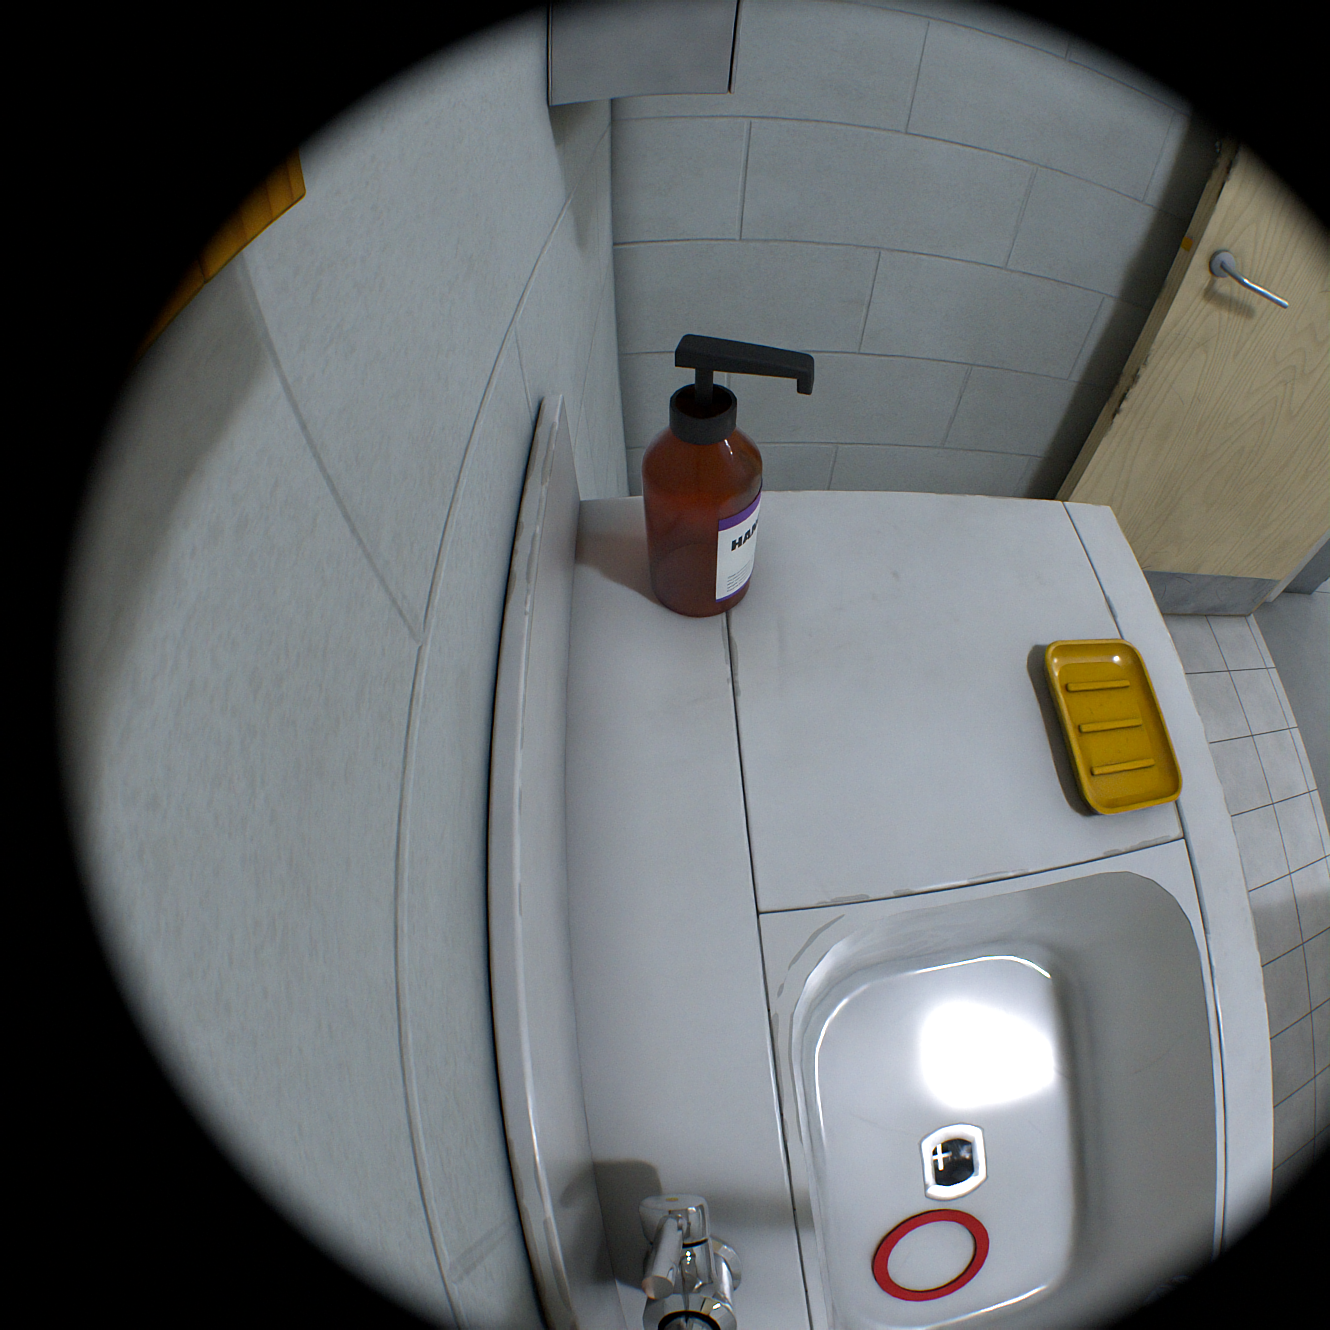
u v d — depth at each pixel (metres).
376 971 0.131
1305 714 1.480
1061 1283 0.313
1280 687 1.513
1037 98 0.523
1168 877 0.359
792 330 0.909
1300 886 1.221
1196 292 0.690
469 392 0.229
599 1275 0.198
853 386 1.020
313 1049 0.092
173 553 0.068
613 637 0.404
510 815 0.246
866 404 1.058
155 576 0.063
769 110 0.567
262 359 0.085
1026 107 0.541
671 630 0.410
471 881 0.220
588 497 0.612
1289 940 1.150
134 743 0.058
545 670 0.320
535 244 0.308
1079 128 0.557
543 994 0.242
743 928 0.329
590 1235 0.209
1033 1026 0.439
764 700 0.393
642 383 0.967
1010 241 0.760
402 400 0.163
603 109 0.477
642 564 0.432
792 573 0.439
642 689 0.389
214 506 0.079
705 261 0.780
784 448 1.136
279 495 0.102
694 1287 0.181
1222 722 1.429
